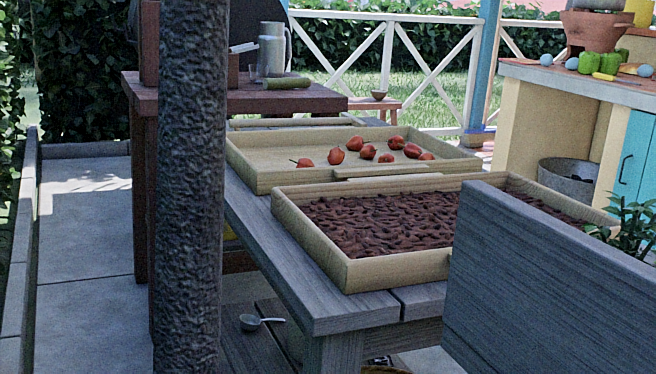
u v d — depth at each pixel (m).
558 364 0.436
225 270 1.952
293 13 3.768
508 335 0.484
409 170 1.190
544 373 0.450
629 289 0.377
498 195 0.496
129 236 2.668
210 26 0.464
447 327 0.568
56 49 3.629
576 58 2.794
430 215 0.982
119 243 2.593
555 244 0.432
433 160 1.239
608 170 2.556
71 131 3.744
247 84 1.998
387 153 1.288
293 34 8.117
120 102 3.903
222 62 0.479
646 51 2.996
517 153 3.150
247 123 1.526
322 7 8.063
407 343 0.845
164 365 0.531
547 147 3.219
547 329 0.444
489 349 0.508
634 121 2.400
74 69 3.722
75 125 3.826
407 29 8.754
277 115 2.273
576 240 0.416
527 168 3.209
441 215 1.014
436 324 0.856
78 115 3.829
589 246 0.407
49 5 3.538
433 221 0.979
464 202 0.527
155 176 1.753
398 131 1.520
